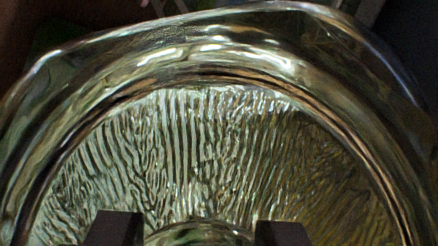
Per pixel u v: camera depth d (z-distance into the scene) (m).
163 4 0.403
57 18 0.412
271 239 0.090
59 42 0.391
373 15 1.265
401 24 1.249
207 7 0.355
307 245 0.088
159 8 0.407
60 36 0.397
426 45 1.182
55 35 0.395
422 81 1.171
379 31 1.299
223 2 0.343
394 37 1.258
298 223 0.097
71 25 0.414
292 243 0.089
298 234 0.092
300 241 0.090
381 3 1.256
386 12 1.293
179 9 0.380
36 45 0.398
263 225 0.095
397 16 1.264
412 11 1.231
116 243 0.084
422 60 1.182
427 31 1.187
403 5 1.256
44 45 0.389
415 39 1.209
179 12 0.384
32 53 0.405
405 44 1.228
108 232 0.088
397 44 1.247
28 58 0.415
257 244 0.097
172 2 0.394
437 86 1.138
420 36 1.199
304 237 0.091
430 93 1.149
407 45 1.223
